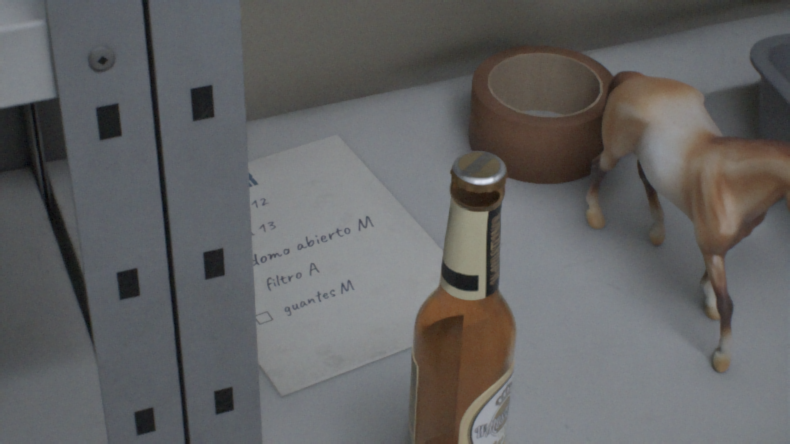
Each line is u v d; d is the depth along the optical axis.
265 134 1.071
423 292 0.941
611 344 0.912
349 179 1.029
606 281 0.957
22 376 0.881
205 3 0.522
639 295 0.947
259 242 0.975
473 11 1.124
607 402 0.875
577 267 0.967
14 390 0.872
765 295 0.949
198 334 0.613
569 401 0.875
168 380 0.622
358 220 0.995
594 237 0.990
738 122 1.095
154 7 0.515
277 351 0.898
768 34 1.188
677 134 0.877
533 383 0.885
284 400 0.870
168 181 0.561
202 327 0.612
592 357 0.903
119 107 0.534
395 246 0.975
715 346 0.913
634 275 0.962
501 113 1.014
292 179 1.028
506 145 1.023
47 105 1.016
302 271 0.954
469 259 0.686
